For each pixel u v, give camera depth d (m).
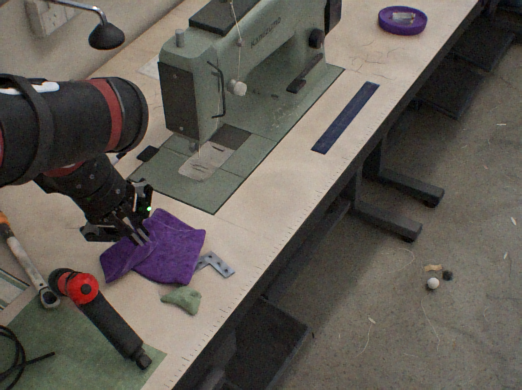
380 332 2.159
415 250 2.362
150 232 1.332
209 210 1.406
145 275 1.301
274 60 1.597
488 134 2.723
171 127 1.402
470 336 2.143
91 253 1.342
